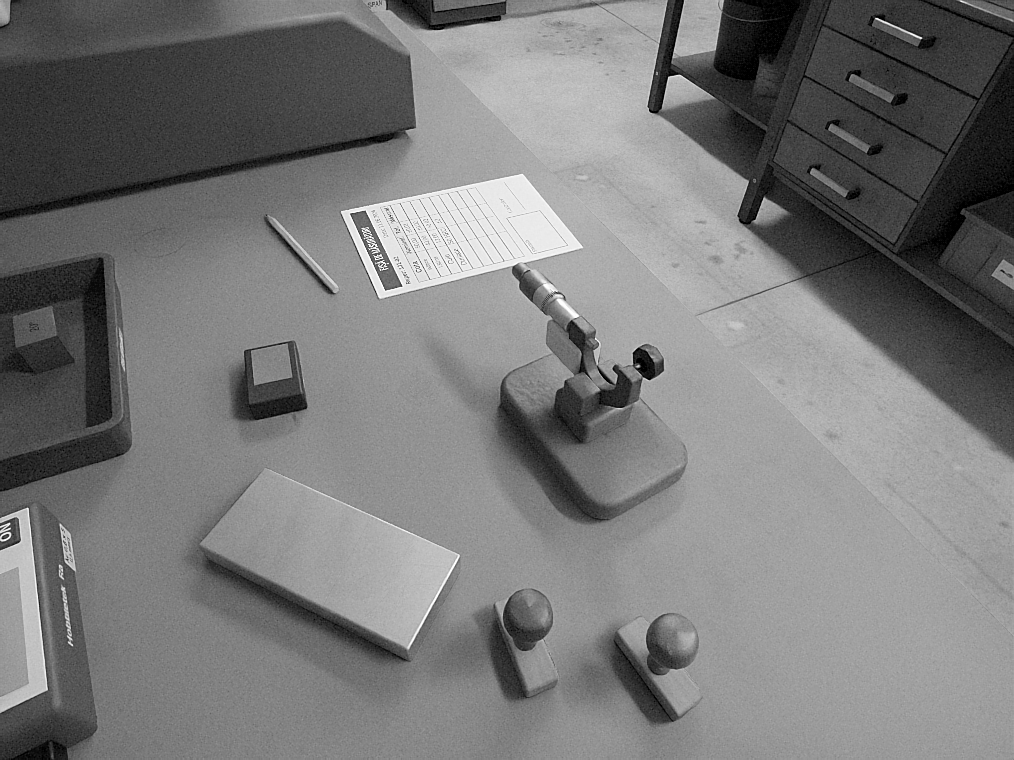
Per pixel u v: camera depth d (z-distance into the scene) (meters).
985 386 1.692
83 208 0.658
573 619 0.390
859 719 0.357
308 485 0.447
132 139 0.632
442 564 0.389
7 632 0.327
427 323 0.560
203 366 0.518
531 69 2.936
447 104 0.840
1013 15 1.287
